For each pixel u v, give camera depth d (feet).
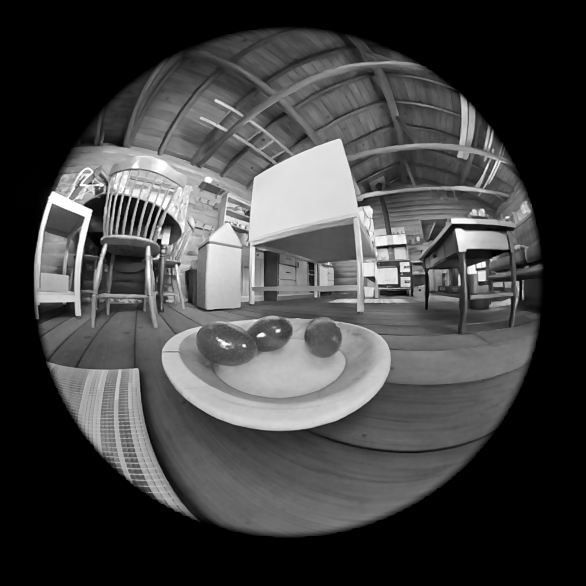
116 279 3.495
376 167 9.119
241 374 0.805
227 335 0.835
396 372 0.877
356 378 0.584
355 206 3.670
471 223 0.918
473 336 0.892
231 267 4.706
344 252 7.845
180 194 5.317
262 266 8.595
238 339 0.847
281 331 1.145
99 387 0.253
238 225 8.374
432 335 1.413
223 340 0.810
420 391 0.566
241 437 0.431
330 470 0.250
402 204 10.565
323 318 1.132
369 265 10.712
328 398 0.434
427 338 1.361
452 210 7.445
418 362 0.916
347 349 1.134
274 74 2.270
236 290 4.821
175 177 1.916
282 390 0.668
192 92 1.995
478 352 0.573
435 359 0.855
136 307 3.359
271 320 1.176
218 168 7.047
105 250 1.282
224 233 4.508
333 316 3.539
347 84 2.655
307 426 0.313
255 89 2.899
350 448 0.345
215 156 6.179
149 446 0.166
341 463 0.275
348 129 5.854
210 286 4.165
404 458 0.185
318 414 0.347
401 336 1.646
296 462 0.309
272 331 1.110
